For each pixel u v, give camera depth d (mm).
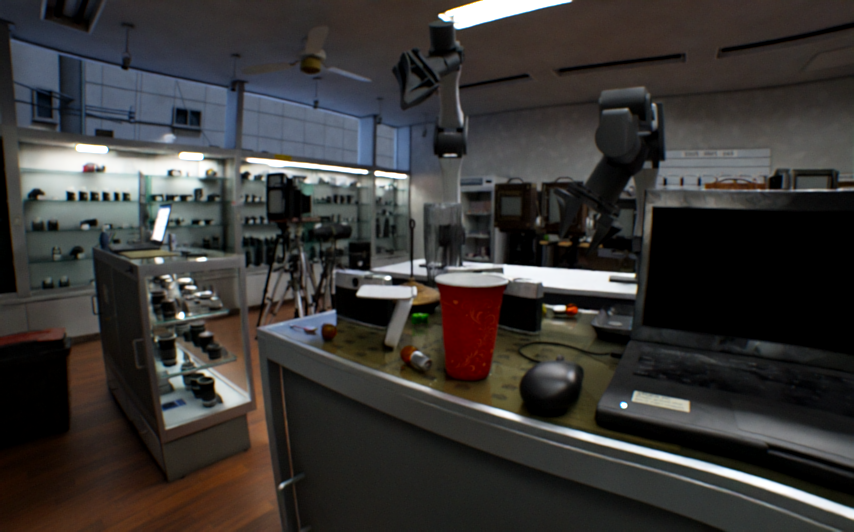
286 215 2887
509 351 499
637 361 396
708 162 3685
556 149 4780
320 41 2569
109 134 2839
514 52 3160
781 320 373
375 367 444
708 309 424
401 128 6272
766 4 2012
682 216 470
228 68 3385
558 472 295
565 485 316
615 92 532
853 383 309
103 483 1256
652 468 250
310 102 4756
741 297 404
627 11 2268
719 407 279
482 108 5070
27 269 2422
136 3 2105
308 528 585
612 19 2402
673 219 476
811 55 2600
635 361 397
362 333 574
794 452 218
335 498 534
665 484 243
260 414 1931
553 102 4607
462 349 398
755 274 400
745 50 2663
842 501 197
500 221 2117
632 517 279
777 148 3284
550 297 893
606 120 480
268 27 2629
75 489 1217
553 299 890
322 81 3968
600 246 4037
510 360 467
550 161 4843
